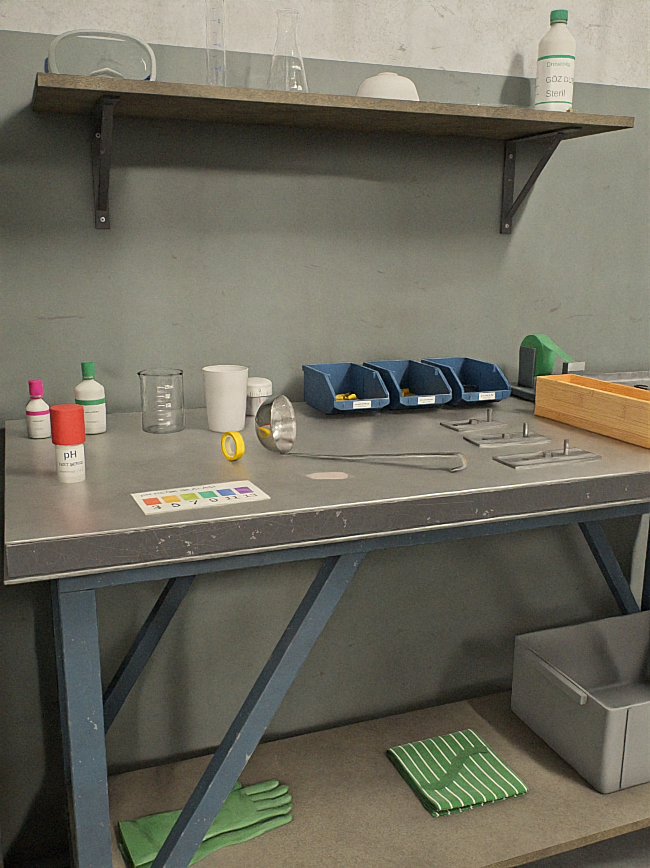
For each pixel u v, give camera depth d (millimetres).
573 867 1597
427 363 1607
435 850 1333
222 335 1517
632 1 1670
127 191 1404
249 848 1334
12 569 845
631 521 1973
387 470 1111
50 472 1089
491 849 1336
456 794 1445
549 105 1539
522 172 1665
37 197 1356
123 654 1584
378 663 1800
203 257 1474
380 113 1317
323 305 1575
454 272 1660
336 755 1577
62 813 1610
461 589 1837
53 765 1582
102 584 934
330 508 961
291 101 1233
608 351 1839
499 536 1843
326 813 1417
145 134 1394
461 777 1500
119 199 1402
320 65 1474
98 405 1297
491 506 1042
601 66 1677
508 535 1851
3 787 1556
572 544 1923
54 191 1363
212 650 1650
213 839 1352
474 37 1566
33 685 1533
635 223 1791
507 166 1644
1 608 1481
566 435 1322
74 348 1429
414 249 1617
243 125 1449
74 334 1424
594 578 1970
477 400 1506
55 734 1570
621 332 1841
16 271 1369
